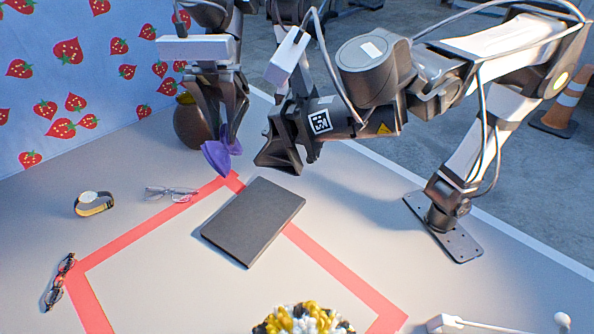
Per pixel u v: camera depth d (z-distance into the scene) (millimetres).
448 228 688
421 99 348
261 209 751
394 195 795
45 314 597
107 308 602
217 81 462
